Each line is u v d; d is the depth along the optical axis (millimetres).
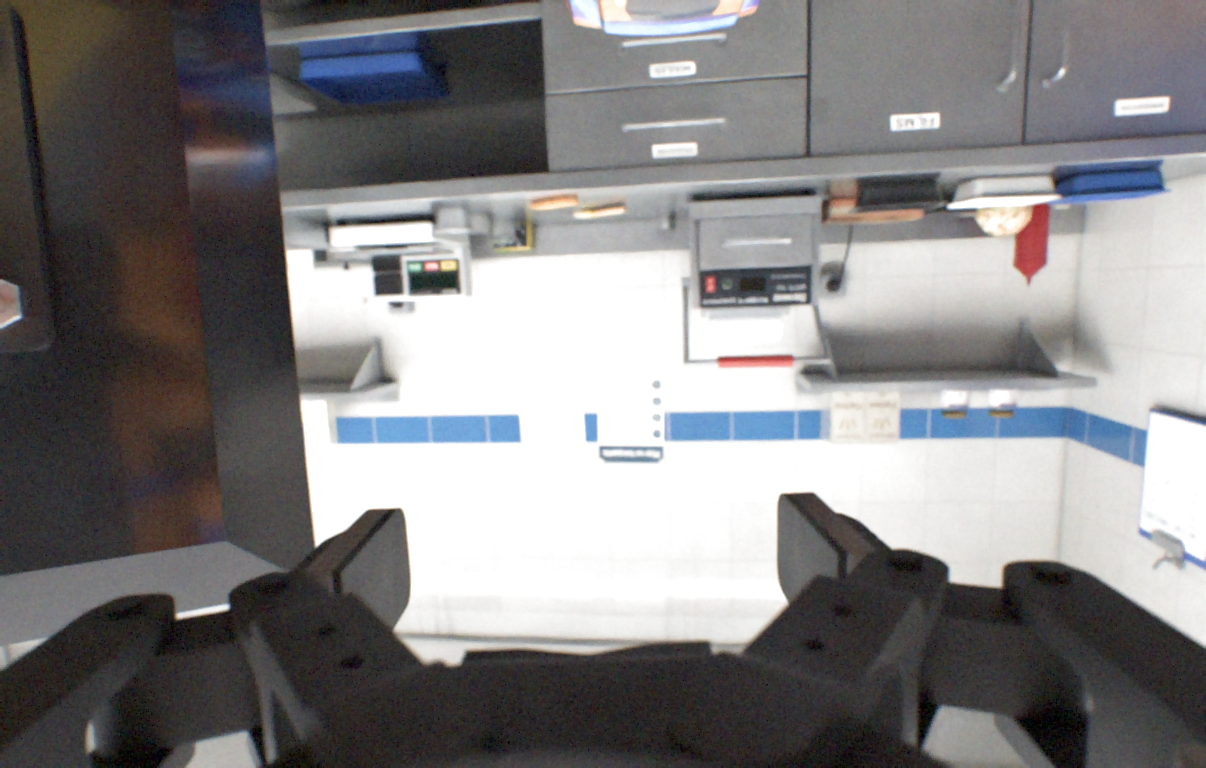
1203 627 1513
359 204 1498
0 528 228
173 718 95
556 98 1424
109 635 89
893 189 1468
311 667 70
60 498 235
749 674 61
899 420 2098
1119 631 80
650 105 1401
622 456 2230
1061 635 84
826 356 1630
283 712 81
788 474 2170
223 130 264
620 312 2158
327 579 110
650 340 2159
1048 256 1969
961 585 105
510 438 2271
